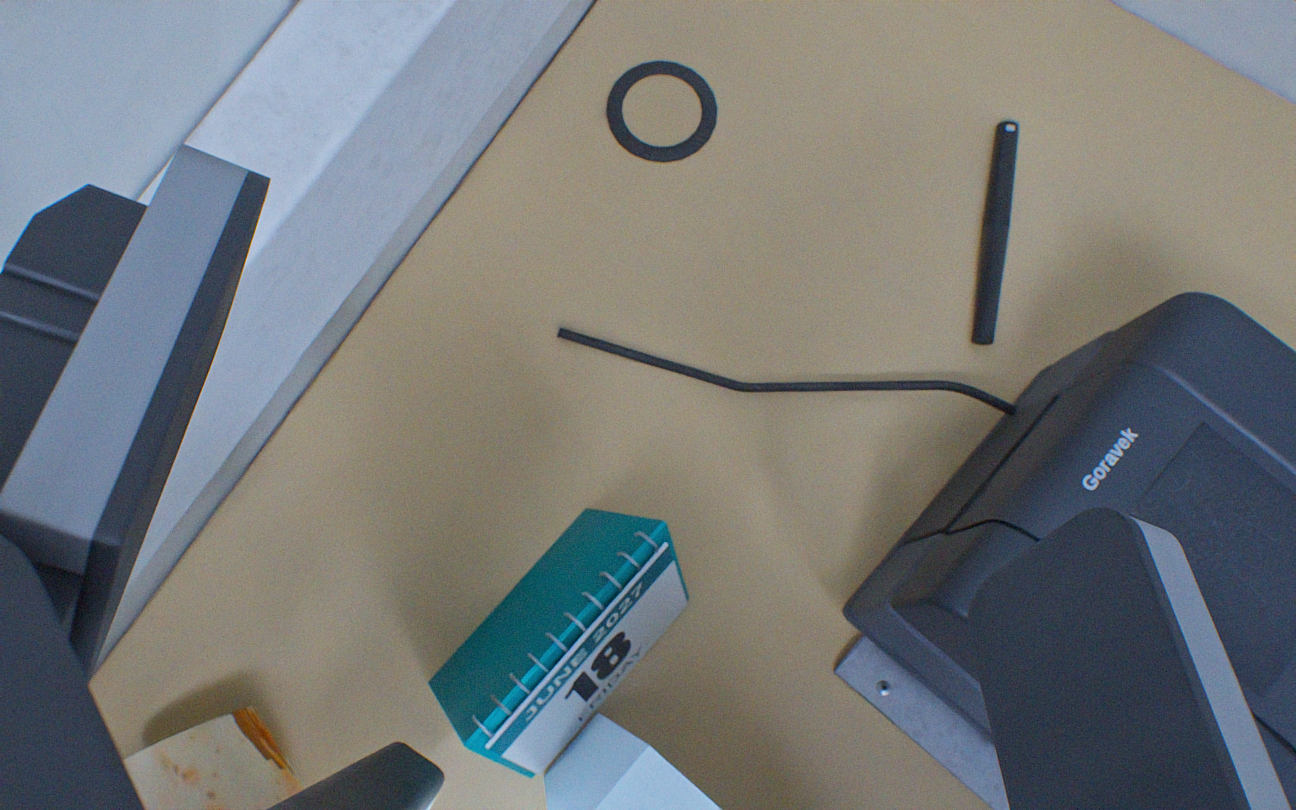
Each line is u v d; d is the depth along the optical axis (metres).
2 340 0.066
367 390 0.608
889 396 0.608
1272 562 0.439
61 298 0.069
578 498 0.596
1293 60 0.627
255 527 0.592
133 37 0.309
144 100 0.331
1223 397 0.454
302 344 0.434
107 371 0.063
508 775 0.566
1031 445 0.497
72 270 0.071
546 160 0.637
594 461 0.600
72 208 0.074
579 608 0.465
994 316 0.604
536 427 0.604
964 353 0.614
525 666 0.463
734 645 0.580
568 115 0.643
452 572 0.587
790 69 0.650
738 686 0.575
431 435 0.603
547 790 0.491
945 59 0.652
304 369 0.594
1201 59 0.652
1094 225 0.630
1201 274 0.624
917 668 0.548
